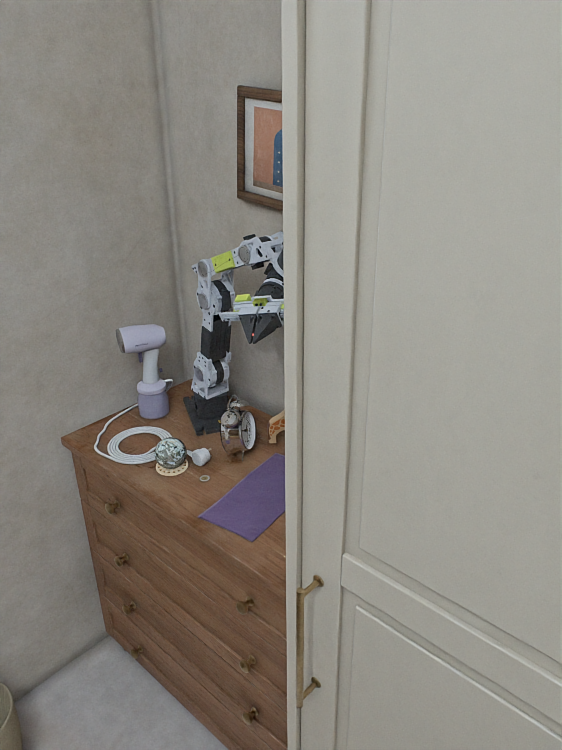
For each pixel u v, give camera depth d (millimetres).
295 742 992
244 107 1452
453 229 521
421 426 616
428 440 616
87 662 2033
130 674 1992
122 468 1554
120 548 1719
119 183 1647
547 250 475
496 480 578
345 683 868
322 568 802
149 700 1911
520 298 502
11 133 1405
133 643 1902
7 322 1530
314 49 550
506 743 686
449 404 584
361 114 542
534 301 495
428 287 557
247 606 1309
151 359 1706
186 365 2019
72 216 1575
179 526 1391
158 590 1635
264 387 1792
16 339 1560
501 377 538
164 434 1684
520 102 452
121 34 1530
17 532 1732
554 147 447
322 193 598
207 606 1465
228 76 1487
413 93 505
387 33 507
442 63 481
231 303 1575
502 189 482
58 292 1609
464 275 529
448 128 495
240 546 1302
